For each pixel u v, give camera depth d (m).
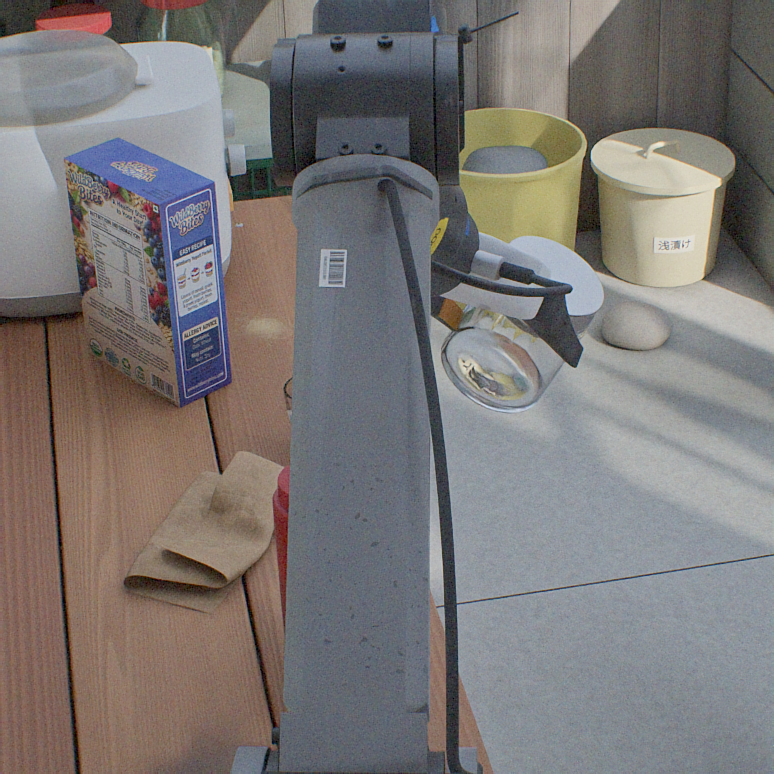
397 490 0.614
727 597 2.599
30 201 1.642
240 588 1.364
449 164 0.675
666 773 2.293
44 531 1.433
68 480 1.493
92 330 1.647
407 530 0.609
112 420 1.570
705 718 2.379
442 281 0.807
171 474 1.497
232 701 1.254
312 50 0.669
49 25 2.885
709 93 3.495
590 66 3.417
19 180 1.630
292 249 1.835
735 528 2.741
